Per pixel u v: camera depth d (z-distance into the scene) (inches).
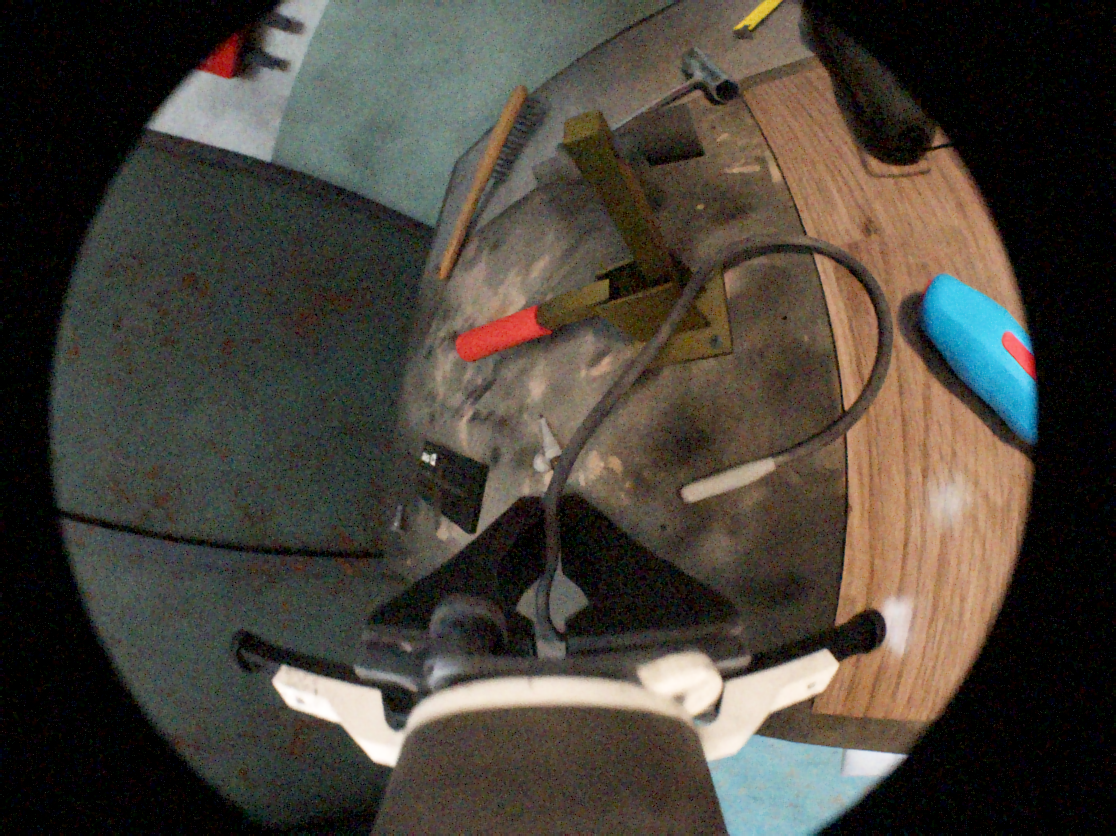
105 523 10.84
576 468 8.91
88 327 10.23
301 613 20.67
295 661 2.51
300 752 16.80
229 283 18.67
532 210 12.69
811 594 4.53
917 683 2.46
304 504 22.31
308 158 20.18
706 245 7.16
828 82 4.34
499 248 13.88
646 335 7.50
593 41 12.48
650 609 2.98
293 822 13.06
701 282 5.54
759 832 18.07
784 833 16.05
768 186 6.04
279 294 21.63
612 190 3.82
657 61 8.95
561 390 9.78
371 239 27.10
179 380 16.14
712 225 7.08
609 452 8.27
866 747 2.65
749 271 6.34
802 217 5.36
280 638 19.02
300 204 22.26
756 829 18.55
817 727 3.51
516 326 8.30
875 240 4.20
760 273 6.16
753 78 6.11
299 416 22.66
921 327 3.31
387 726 2.00
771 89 5.62
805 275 5.43
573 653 2.64
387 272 28.21
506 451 11.04
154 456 14.47
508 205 14.15
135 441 13.40
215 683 14.13
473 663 2.01
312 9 7.96
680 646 2.01
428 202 27.47
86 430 10.36
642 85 9.36
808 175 5.18
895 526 3.65
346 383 25.43
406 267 29.54
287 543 20.97
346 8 8.64
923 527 3.26
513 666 1.99
